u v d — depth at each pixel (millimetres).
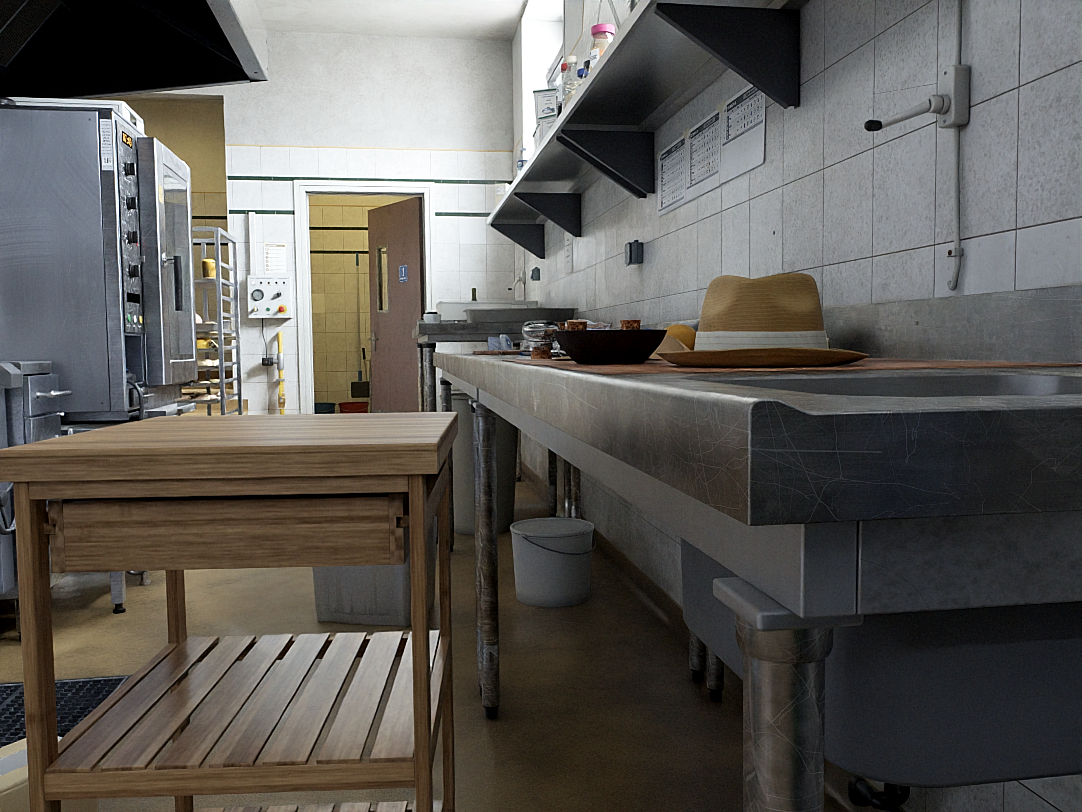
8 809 1656
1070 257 1195
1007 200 1315
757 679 501
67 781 782
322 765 793
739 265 2347
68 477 760
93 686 2549
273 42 6425
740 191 2329
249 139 6440
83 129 3089
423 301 6847
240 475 767
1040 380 937
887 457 424
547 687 2477
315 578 3075
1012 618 541
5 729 2253
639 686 2476
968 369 1003
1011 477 436
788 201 2046
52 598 3426
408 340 7009
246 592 3479
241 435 861
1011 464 435
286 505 792
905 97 1570
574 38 4428
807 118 1943
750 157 2248
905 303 1512
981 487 433
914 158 1547
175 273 3433
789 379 923
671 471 532
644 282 3249
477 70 6668
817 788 502
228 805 1856
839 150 1807
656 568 3178
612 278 3728
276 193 6485
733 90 2361
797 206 2001
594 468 933
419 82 6606
